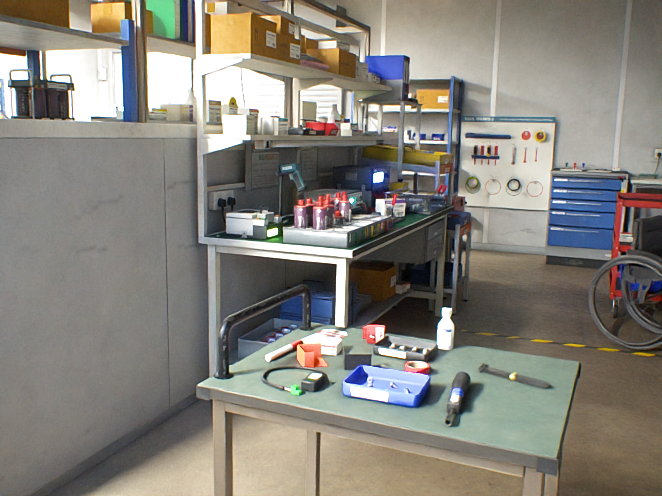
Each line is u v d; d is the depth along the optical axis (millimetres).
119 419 2640
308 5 4113
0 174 2017
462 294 5398
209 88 8558
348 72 3890
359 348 1542
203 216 2982
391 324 4501
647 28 6584
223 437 1324
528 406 1228
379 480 2463
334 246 2788
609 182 6371
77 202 2327
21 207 2102
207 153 2920
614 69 6756
